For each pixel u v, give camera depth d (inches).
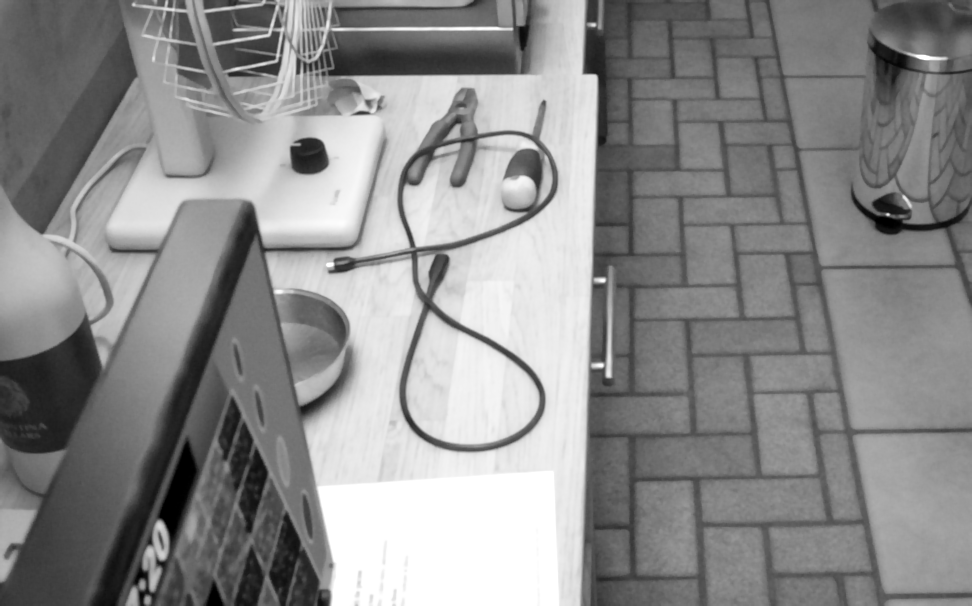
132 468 18.75
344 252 47.76
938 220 110.29
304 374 41.91
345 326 42.09
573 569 36.50
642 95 127.61
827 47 135.83
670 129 122.78
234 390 22.61
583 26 66.07
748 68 132.02
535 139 51.77
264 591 24.29
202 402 20.95
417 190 50.92
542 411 41.18
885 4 143.59
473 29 58.52
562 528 37.65
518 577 36.23
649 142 120.99
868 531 84.93
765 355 98.23
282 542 25.54
